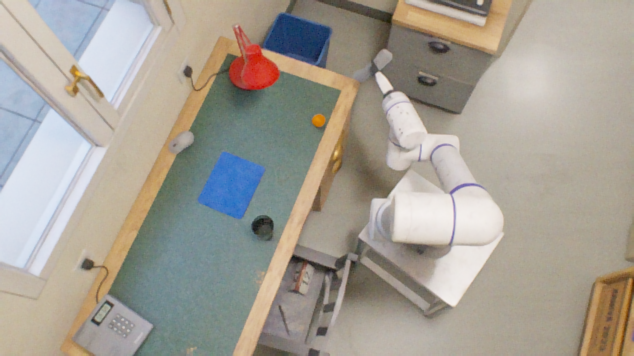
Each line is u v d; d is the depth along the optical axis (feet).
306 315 7.273
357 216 9.263
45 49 4.382
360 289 8.847
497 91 10.014
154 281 6.503
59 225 5.522
